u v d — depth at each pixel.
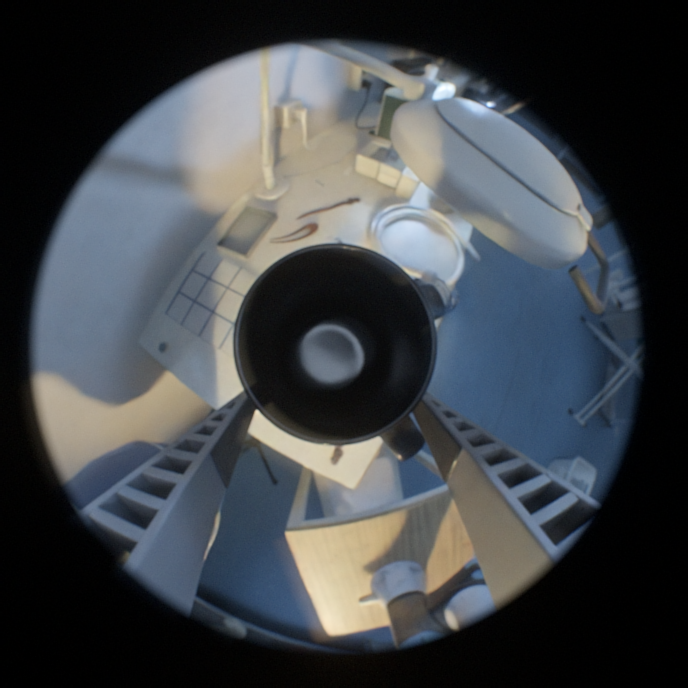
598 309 0.080
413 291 0.093
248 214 0.488
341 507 0.831
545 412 1.197
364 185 0.525
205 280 0.449
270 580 0.917
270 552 0.968
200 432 0.068
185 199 0.352
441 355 1.226
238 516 1.005
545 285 1.391
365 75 0.425
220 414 0.080
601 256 0.092
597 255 0.095
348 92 0.498
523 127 2.261
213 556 0.924
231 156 0.377
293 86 0.329
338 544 0.341
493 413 1.181
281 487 1.059
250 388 0.084
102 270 0.252
